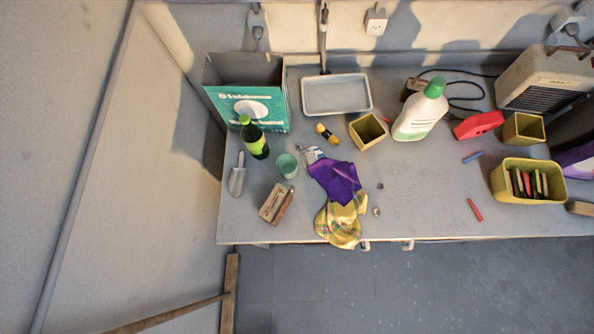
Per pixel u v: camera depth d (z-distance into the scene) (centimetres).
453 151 87.4
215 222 132.8
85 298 56.8
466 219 79.5
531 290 154.6
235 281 138.6
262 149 77.5
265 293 153.0
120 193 67.7
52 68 50.5
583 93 78.4
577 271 158.5
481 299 152.7
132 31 73.4
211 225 127.5
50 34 50.2
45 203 48.7
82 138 56.8
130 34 69.5
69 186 53.6
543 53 76.9
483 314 150.0
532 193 79.9
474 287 154.9
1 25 42.3
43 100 48.7
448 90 96.0
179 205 97.4
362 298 152.4
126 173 70.0
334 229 76.8
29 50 46.4
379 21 78.2
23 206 45.0
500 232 78.2
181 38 87.5
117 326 65.8
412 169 85.1
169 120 91.7
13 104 43.8
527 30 87.7
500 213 80.2
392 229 78.3
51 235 49.7
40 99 48.2
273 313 149.4
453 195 82.1
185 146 102.9
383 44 91.9
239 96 69.8
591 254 162.0
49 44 50.0
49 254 49.3
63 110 52.6
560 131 82.0
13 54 43.9
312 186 82.8
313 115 90.6
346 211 77.0
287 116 80.2
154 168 82.5
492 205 81.1
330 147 87.6
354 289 154.1
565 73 74.4
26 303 45.2
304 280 155.6
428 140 88.8
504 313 150.2
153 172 81.9
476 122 78.7
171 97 93.3
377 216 79.6
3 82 42.4
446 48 94.3
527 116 83.0
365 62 97.2
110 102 64.9
